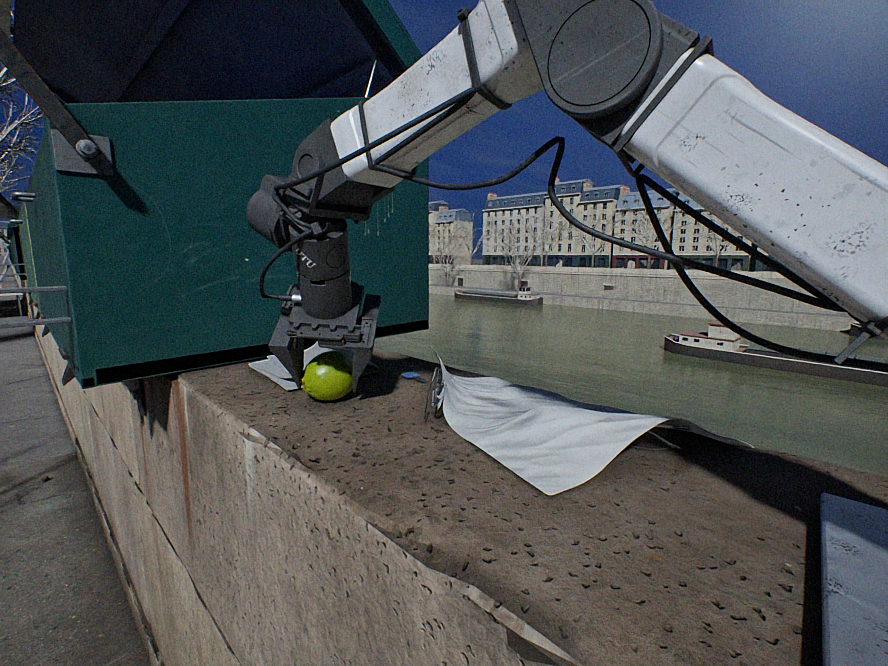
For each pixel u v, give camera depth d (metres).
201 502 0.629
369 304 0.537
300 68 1.114
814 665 0.197
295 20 0.982
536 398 0.552
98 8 1.284
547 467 0.371
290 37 1.035
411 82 0.327
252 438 0.465
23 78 0.493
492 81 0.292
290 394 0.578
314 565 0.381
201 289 0.684
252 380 0.644
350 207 0.448
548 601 0.233
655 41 0.216
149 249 0.629
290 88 1.203
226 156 0.688
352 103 0.838
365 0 0.816
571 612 0.226
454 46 0.302
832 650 0.190
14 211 1.959
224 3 1.035
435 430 0.460
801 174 0.206
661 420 0.382
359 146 0.357
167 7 1.110
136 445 0.985
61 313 0.712
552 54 0.245
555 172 0.289
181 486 0.710
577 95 0.240
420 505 0.323
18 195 0.853
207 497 0.604
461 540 0.283
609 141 0.245
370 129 0.352
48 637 1.210
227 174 0.692
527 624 0.221
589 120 0.249
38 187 0.780
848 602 0.216
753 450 0.417
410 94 0.329
